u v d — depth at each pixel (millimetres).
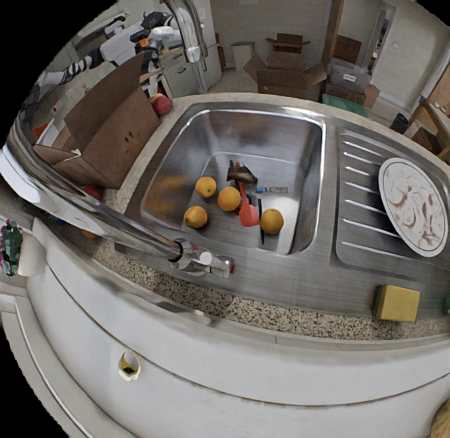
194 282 265
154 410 71
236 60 1772
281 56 1181
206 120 417
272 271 270
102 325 90
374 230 297
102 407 56
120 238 97
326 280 266
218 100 404
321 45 1405
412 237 273
